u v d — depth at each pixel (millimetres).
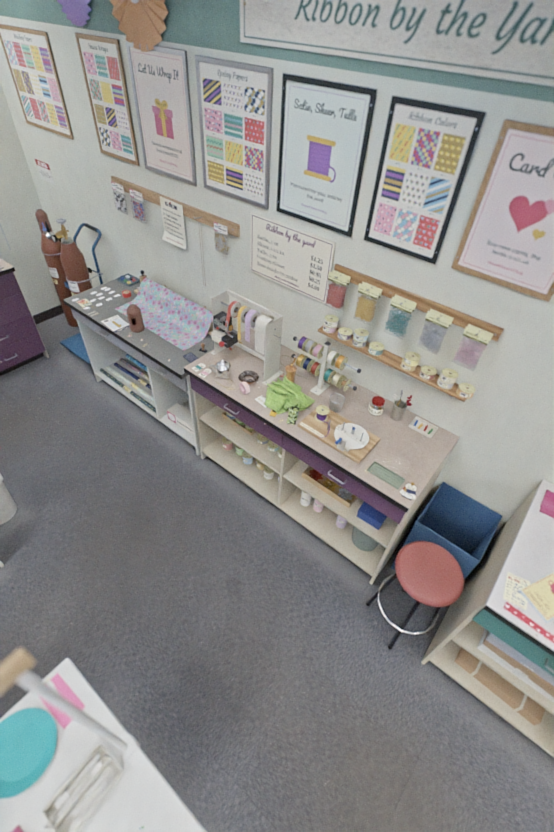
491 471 2210
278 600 2459
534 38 1256
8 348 3566
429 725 2069
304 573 2582
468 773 1947
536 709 1992
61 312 4433
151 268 3212
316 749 1981
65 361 3895
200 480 3030
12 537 2650
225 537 2725
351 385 2468
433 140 1568
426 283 1889
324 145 1841
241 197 2279
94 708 1440
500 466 2158
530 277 1605
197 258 2806
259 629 2341
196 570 2560
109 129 2666
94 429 3323
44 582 2463
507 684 2060
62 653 2209
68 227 3688
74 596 2416
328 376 2296
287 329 2620
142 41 2135
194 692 2117
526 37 1266
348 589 2526
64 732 1390
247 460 2982
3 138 3342
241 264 2573
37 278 4075
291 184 2048
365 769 1938
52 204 3651
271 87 1851
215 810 1816
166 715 2044
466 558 2141
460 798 1884
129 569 2544
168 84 2194
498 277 1677
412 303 1937
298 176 2001
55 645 2234
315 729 2035
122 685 2122
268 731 2020
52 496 2874
